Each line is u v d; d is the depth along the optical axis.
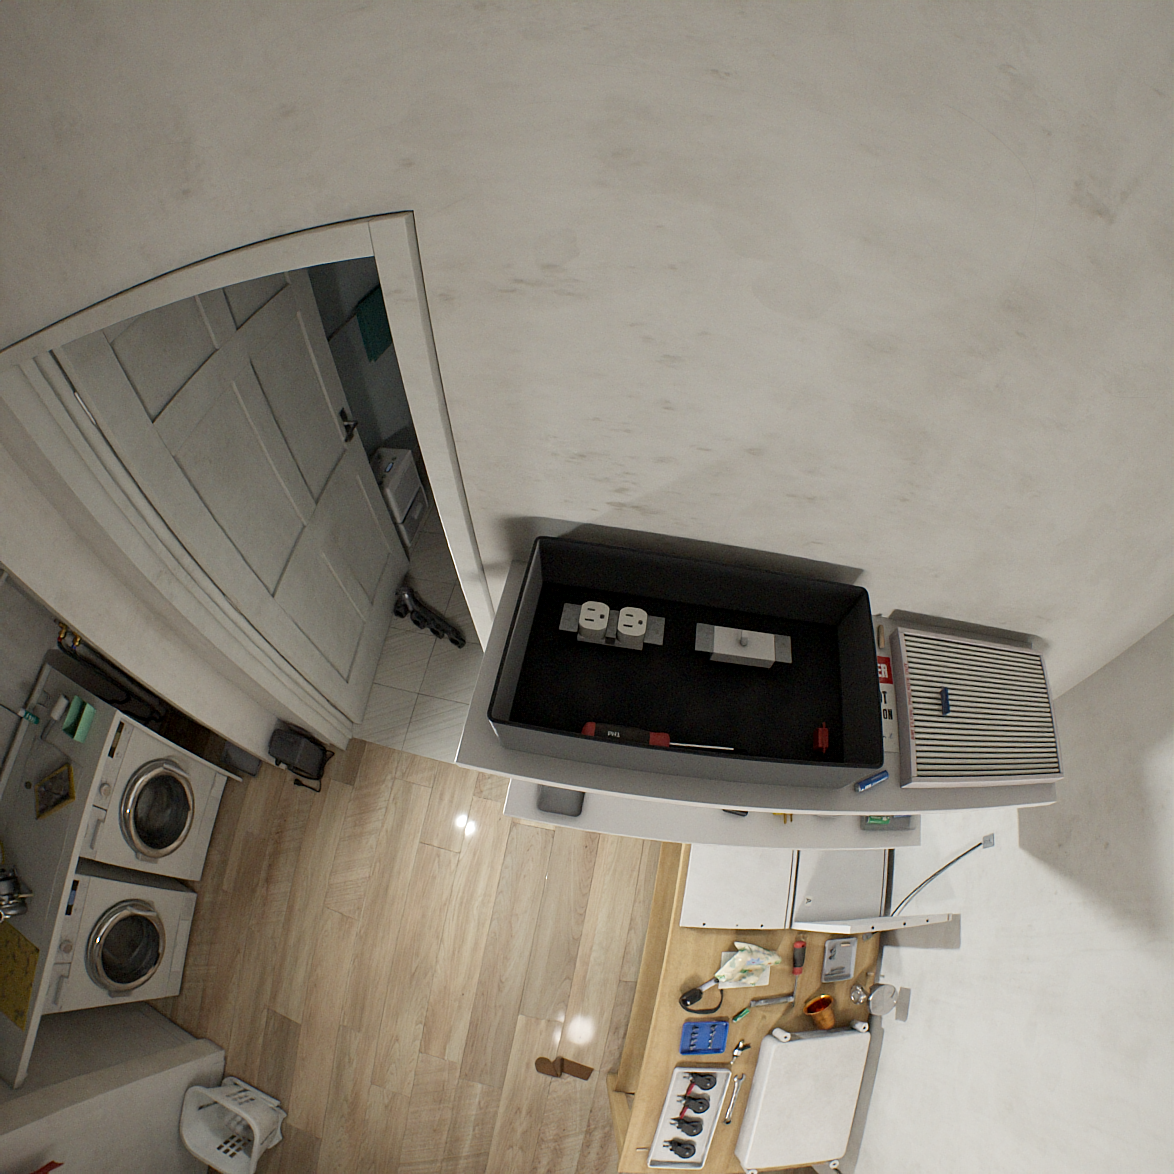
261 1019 1.296
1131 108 0.079
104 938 0.924
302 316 1.282
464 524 0.544
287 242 0.271
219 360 0.968
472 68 0.173
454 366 0.386
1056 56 0.081
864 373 0.317
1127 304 0.167
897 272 0.241
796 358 0.325
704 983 0.993
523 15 0.142
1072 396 0.251
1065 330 0.212
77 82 0.117
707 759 0.407
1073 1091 0.260
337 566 1.833
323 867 1.759
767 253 0.262
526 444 0.451
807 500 0.442
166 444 0.852
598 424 0.418
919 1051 0.632
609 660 0.534
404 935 1.633
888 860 1.158
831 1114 0.664
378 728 2.129
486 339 0.360
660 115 0.194
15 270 0.238
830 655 0.536
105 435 0.677
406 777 2.014
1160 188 0.100
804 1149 0.611
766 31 0.132
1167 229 0.114
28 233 0.208
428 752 2.081
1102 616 0.451
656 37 0.149
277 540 1.425
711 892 1.120
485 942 1.644
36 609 1.191
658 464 0.445
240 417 1.133
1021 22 0.077
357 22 0.137
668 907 1.558
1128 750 0.444
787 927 1.050
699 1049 0.878
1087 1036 0.293
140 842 1.238
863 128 0.166
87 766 1.031
